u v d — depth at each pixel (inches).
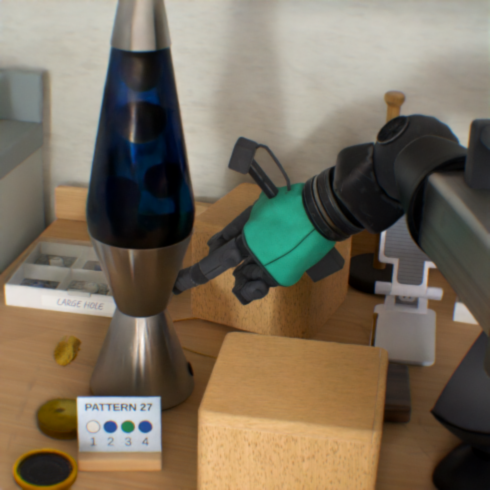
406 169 30.92
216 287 41.34
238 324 41.56
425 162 30.29
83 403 32.70
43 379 37.87
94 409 32.79
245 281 36.34
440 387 38.43
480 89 45.23
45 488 30.80
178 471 33.31
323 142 47.85
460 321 42.99
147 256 33.86
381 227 34.21
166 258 34.25
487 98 45.32
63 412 34.90
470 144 28.08
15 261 46.53
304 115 47.53
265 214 35.15
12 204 47.66
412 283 40.99
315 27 45.77
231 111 48.22
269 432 28.77
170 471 33.29
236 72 47.41
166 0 46.75
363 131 47.21
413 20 44.68
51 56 49.08
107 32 47.99
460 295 27.24
